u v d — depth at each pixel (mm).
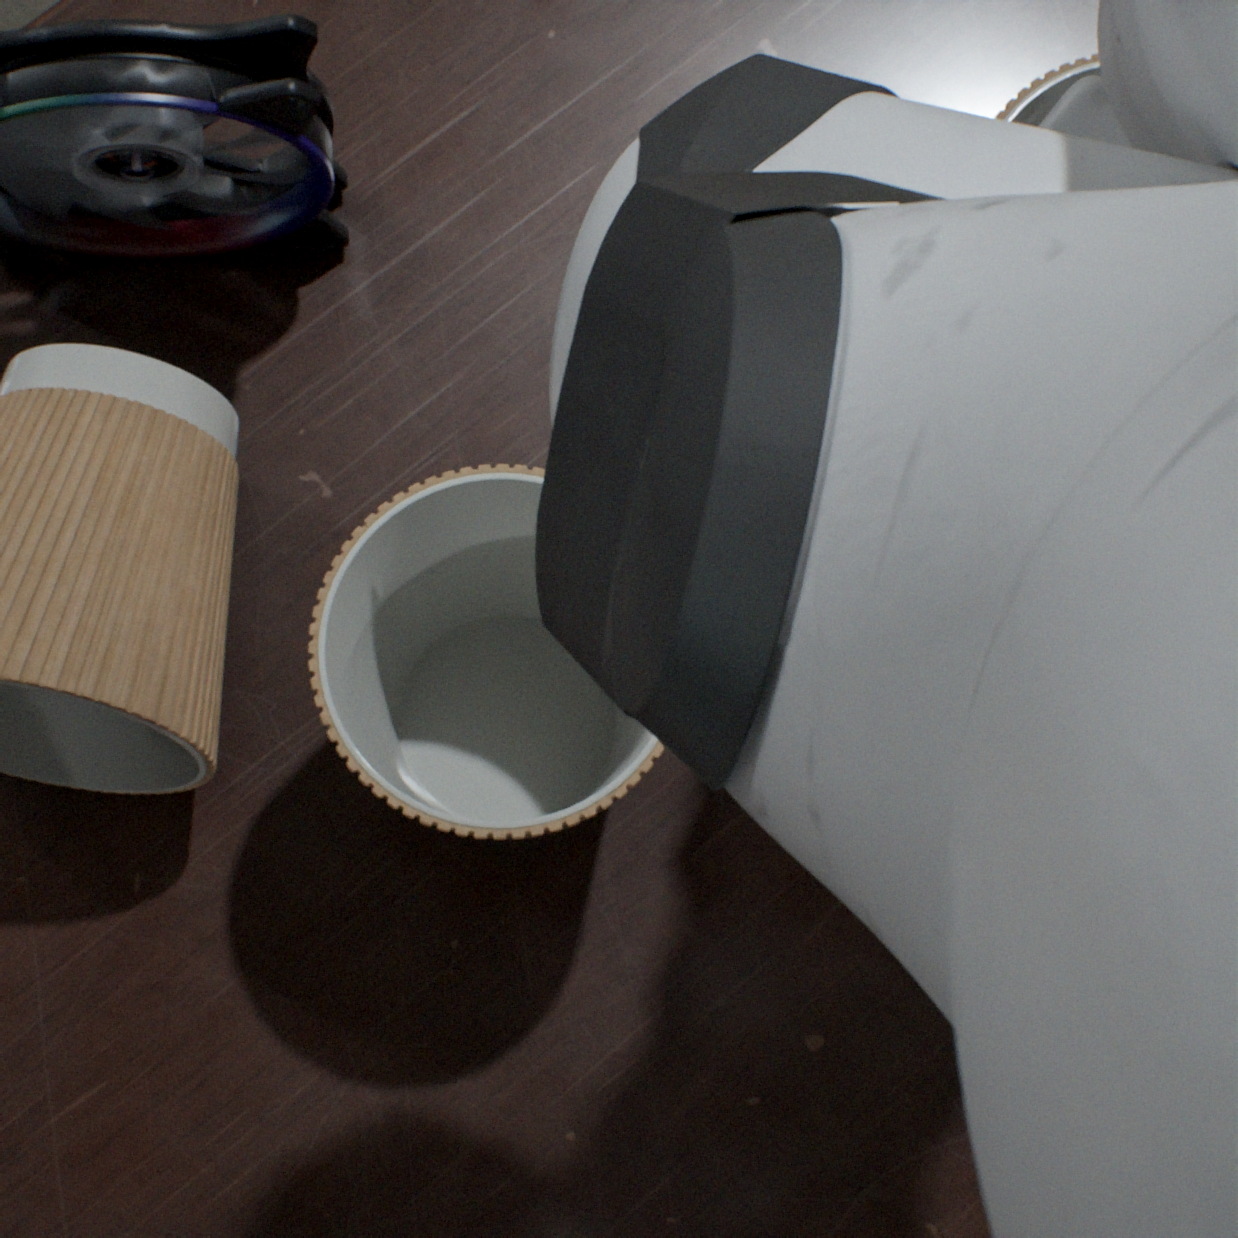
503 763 749
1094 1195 113
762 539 231
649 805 751
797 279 241
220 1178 722
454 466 774
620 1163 726
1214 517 135
